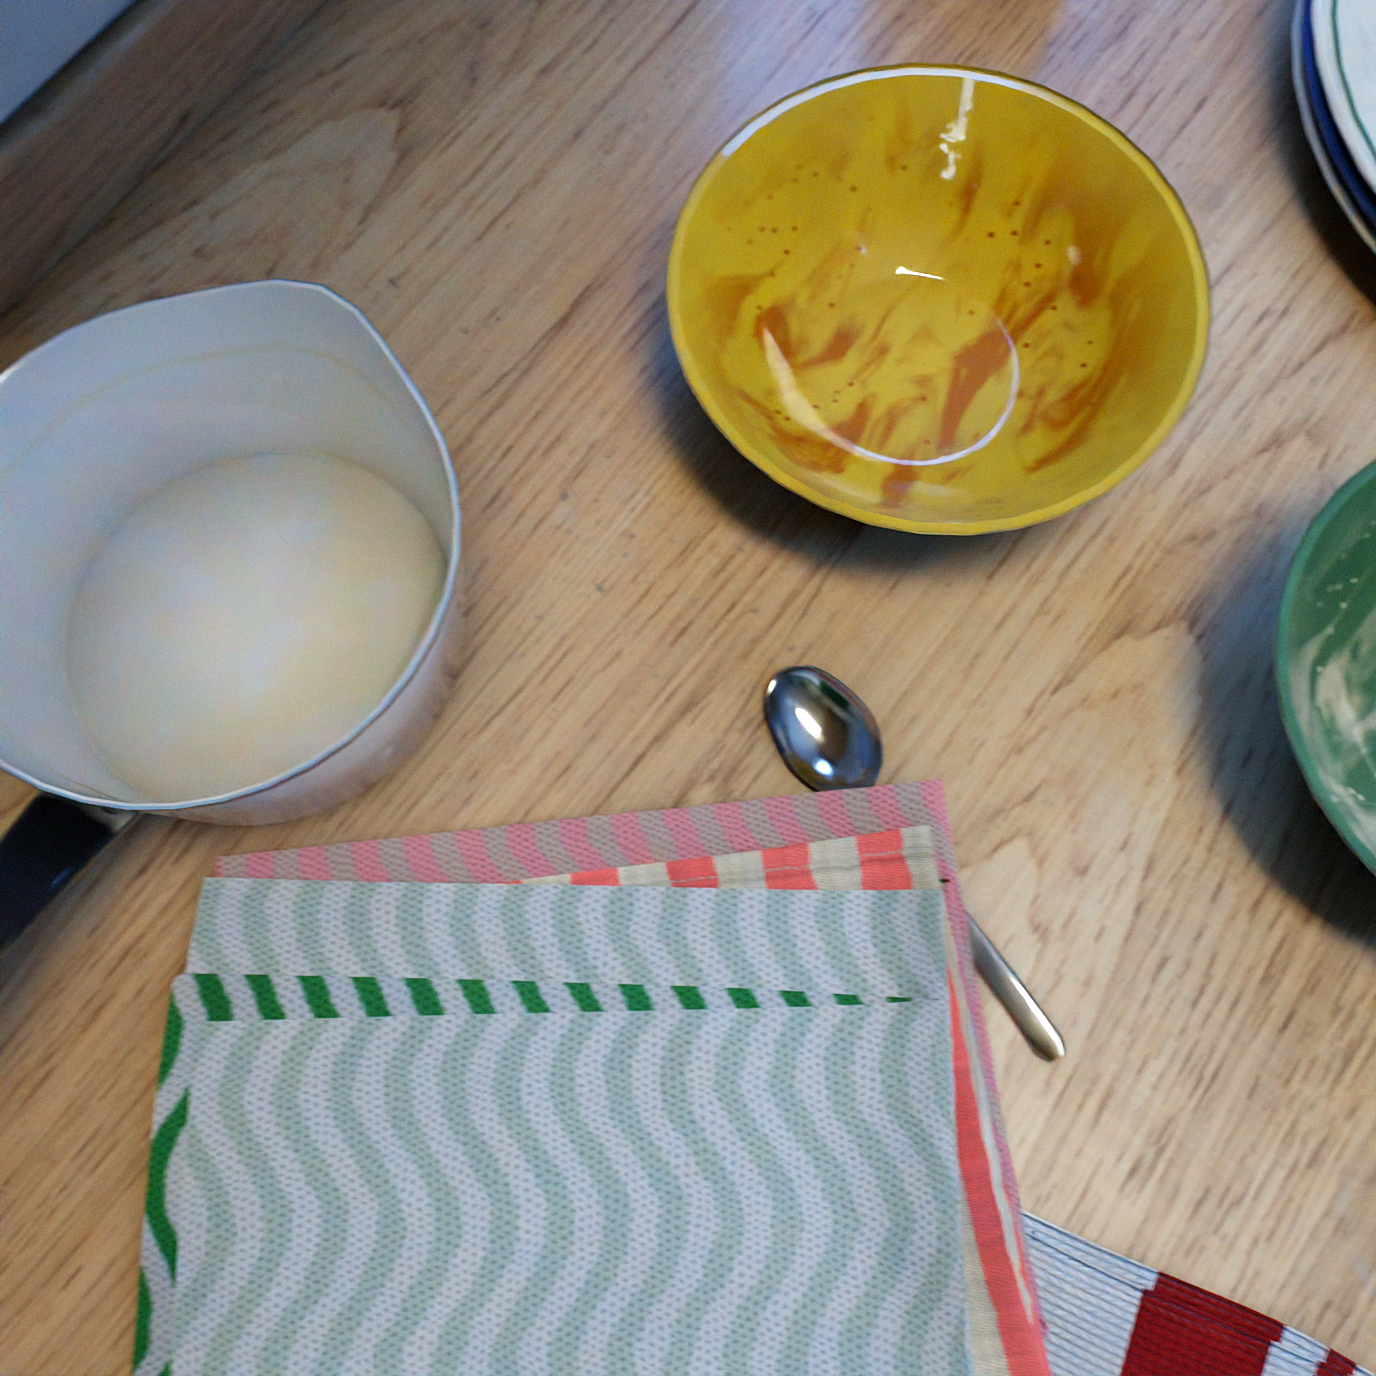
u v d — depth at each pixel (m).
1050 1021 0.391
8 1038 0.393
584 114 0.487
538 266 0.468
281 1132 0.373
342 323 0.385
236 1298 0.361
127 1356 0.368
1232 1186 0.380
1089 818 0.411
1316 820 0.410
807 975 0.387
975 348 0.445
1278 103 0.487
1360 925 0.401
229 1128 0.373
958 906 0.392
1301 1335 0.366
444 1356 0.356
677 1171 0.369
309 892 0.400
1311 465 0.445
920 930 0.380
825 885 0.397
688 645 0.427
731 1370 0.355
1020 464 0.423
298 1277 0.362
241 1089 0.376
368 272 0.468
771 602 0.432
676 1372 0.355
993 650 0.427
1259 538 0.437
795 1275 0.361
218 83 0.479
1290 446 0.447
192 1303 0.361
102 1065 0.391
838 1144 0.371
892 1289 0.357
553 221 0.474
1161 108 0.487
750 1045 0.379
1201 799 0.412
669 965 0.388
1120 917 0.402
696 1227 0.365
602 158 0.481
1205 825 0.410
